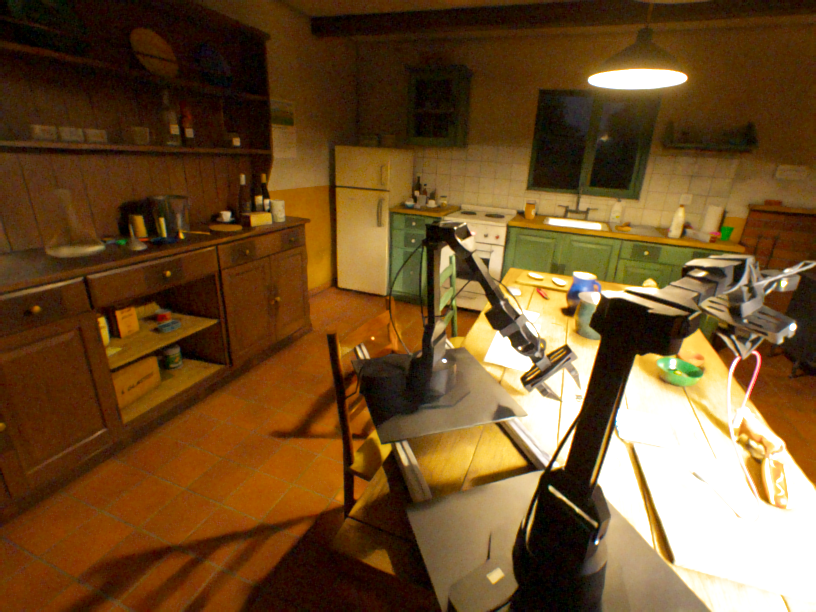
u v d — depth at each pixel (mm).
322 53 3445
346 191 3733
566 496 558
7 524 1500
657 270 3033
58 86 1763
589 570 540
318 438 2023
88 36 1797
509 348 1415
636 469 888
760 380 2829
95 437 1736
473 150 3826
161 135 2218
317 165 3654
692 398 1175
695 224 3372
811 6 2238
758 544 709
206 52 2380
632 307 494
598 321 512
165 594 1295
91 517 1539
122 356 1879
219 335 2378
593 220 3650
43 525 1501
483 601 521
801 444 2195
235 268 2326
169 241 1973
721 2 2357
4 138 1631
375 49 3863
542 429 1004
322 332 3180
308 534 1517
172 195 2202
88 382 1675
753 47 2922
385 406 999
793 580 652
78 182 1889
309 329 3168
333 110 3737
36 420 1524
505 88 3571
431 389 1034
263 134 2757
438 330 1032
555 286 2082
